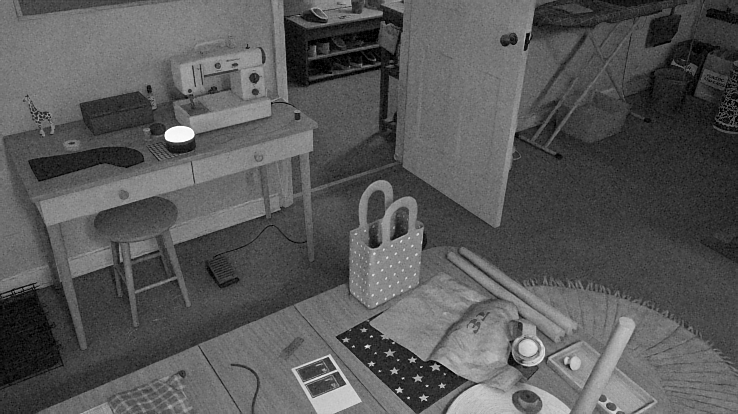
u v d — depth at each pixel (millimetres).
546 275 2964
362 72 5224
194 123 2430
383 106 4146
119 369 2401
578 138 4224
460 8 3014
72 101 2531
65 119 2547
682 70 4906
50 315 2645
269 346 1508
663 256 3117
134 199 2279
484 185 3247
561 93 4447
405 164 3791
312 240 2938
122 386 1393
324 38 4975
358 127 4307
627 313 2731
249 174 3198
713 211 3492
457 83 3189
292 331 1554
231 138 2457
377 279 1585
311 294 2803
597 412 1366
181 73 2352
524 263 3039
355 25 4929
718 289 2907
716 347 2585
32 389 2309
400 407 1363
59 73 2455
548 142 4052
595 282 2928
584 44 4345
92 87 2552
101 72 2546
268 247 3097
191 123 2424
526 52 2793
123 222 2457
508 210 3446
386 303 1652
